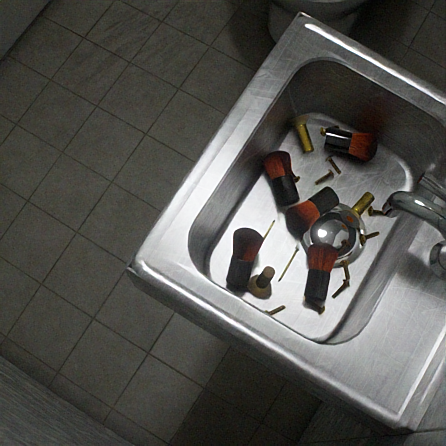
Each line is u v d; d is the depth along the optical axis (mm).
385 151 987
